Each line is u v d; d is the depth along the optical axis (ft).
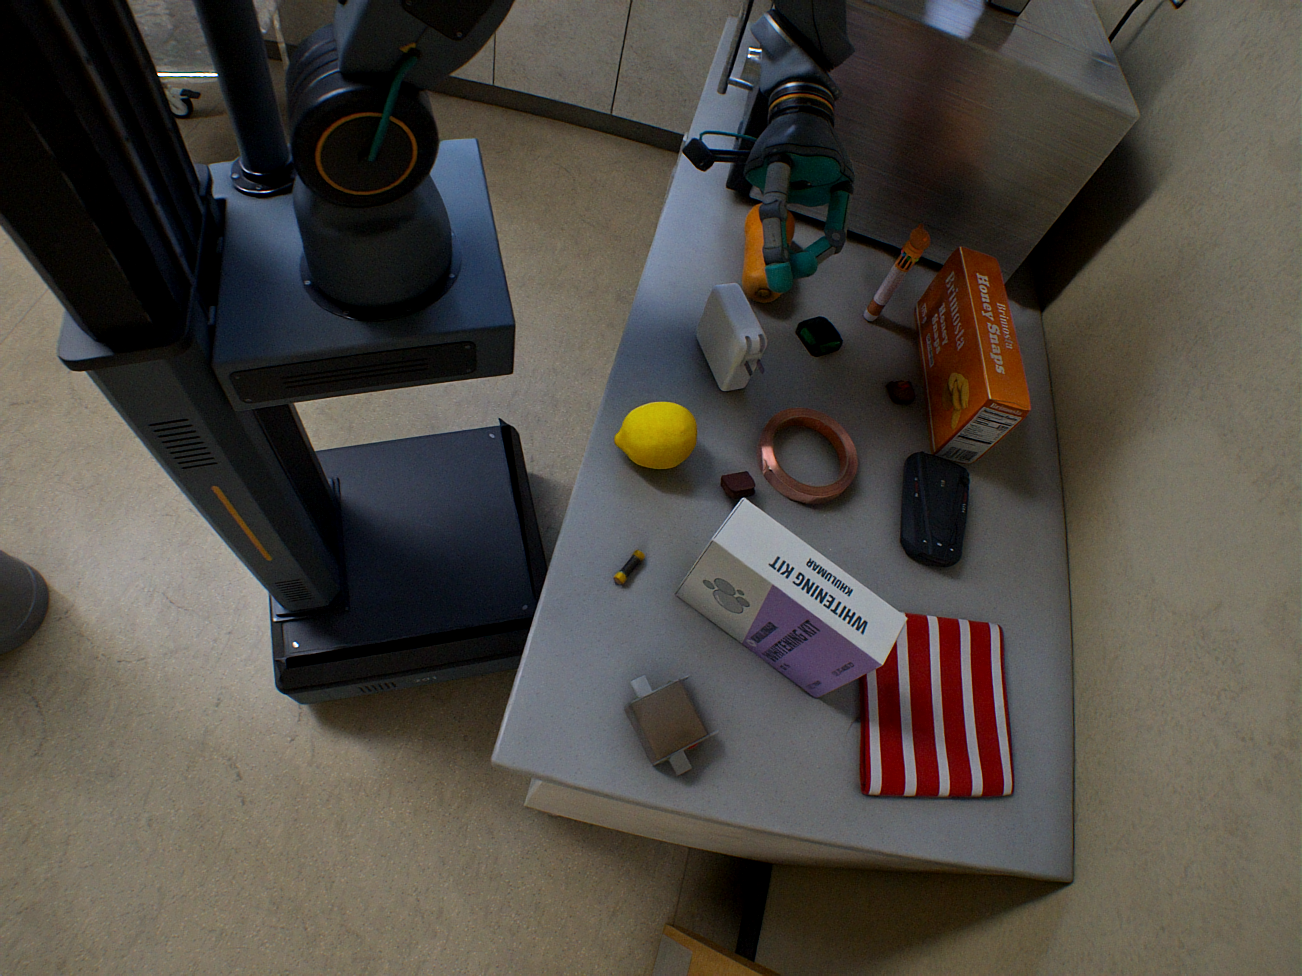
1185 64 2.179
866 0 1.980
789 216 2.549
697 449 2.205
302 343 2.021
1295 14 1.785
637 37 6.195
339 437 5.241
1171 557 1.789
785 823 1.721
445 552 4.099
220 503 2.538
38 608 4.120
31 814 3.652
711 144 2.964
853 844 1.719
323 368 2.091
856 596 1.618
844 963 2.798
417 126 1.639
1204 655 1.577
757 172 1.882
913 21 1.986
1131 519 2.003
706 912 4.125
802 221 2.817
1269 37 1.848
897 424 2.396
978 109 2.172
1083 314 2.536
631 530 2.040
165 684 4.174
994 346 2.161
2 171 1.231
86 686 4.054
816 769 1.800
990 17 2.131
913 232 2.236
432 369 2.248
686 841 3.416
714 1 5.726
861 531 2.169
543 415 5.636
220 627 4.423
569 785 1.696
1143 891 1.523
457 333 2.136
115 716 4.011
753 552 1.626
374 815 4.075
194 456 2.228
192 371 1.919
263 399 2.136
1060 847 1.784
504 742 1.708
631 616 1.920
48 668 4.051
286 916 3.692
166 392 1.909
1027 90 2.062
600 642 1.872
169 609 4.404
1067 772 1.897
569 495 5.349
